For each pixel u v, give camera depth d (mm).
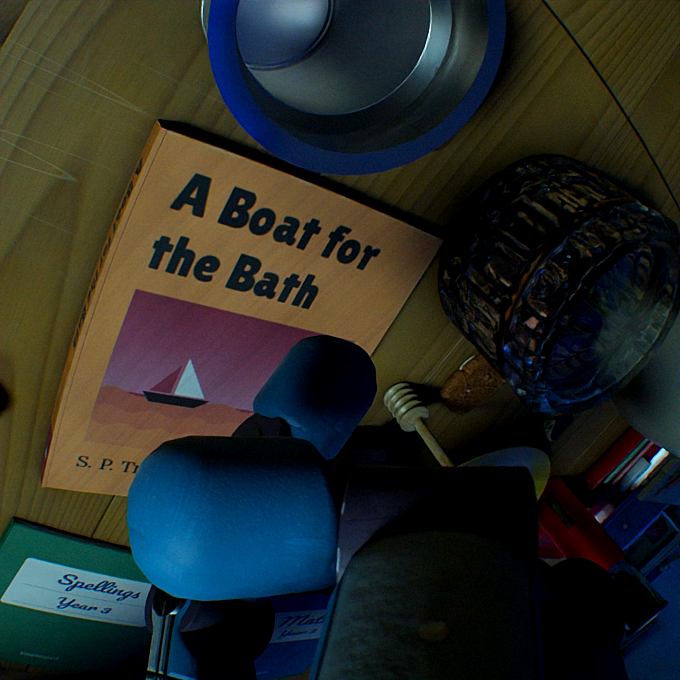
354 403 110
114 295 219
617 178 322
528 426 461
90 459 265
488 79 141
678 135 322
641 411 368
